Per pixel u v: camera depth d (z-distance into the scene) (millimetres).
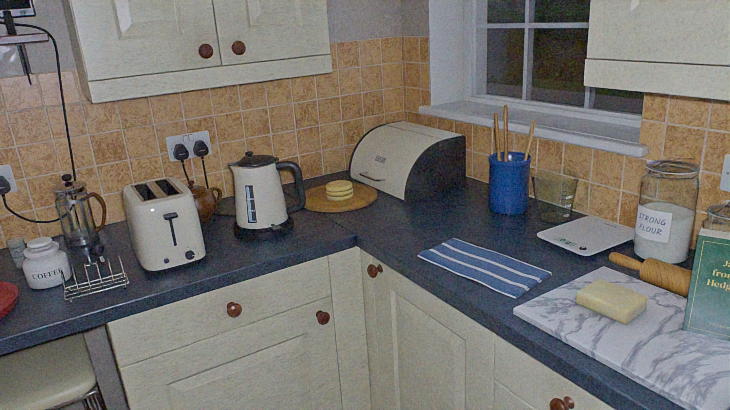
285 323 1541
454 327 1281
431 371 1422
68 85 1595
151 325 1334
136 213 1329
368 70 2116
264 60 1570
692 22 908
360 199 1777
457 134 1848
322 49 1656
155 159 1784
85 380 1412
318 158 2104
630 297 1040
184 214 1366
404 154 1821
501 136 1807
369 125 2186
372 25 2081
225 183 1934
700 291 943
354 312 1664
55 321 1189
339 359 1683
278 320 1526
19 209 1614
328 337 1636
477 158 1936
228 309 1398
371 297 1624
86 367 1462
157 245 1349
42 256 1330
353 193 1837
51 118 1595
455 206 1713
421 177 1776
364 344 1721
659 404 830
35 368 1458
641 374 876
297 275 1519
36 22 1517
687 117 1264
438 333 1354
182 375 1414
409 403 1573
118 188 1748
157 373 1376
